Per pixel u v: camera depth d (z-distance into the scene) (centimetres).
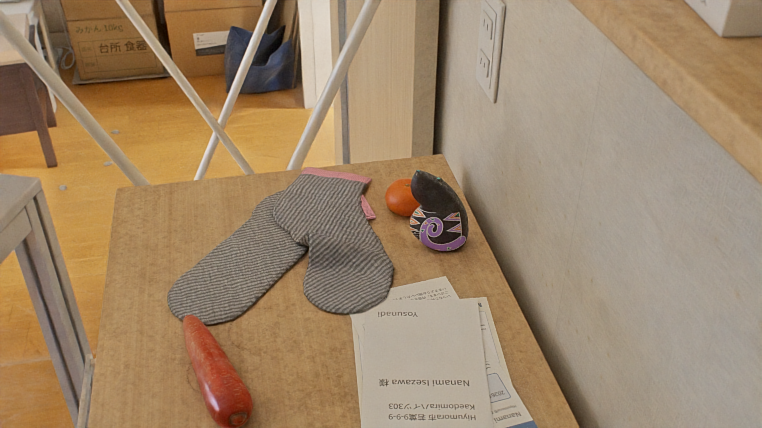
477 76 98.2
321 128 286.8
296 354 80.5
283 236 95.4
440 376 77.9
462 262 92.3
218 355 75.6
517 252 92.6
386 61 132.4
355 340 82.1
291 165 117.7
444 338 82.0
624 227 65.3
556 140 77.3
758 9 35.1
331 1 192.2
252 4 307.9
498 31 88.7
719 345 53.6
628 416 68.6
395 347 81.0
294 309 85.9
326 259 90.3
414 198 97.3
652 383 63.6
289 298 87.3
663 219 59.0
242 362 79.6
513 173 90.8
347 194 101.8
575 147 73.1
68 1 292.9
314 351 80.9
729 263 51.4
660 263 60.2
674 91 34.0
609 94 65.2
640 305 64.1
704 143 52.6
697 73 32.9
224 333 82.9
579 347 77.6
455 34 107.6
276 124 289.0
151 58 313.2
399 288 88.4
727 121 30.6
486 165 100.6
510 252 95.1
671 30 36.5
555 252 80.9
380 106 142.8
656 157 59.0
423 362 79.4
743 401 51.6
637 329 65.1
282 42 311.9
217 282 88.6
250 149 275.1
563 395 76.4
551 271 82.6
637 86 60.5
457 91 109.8
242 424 71.9
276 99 304.4
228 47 302.1
